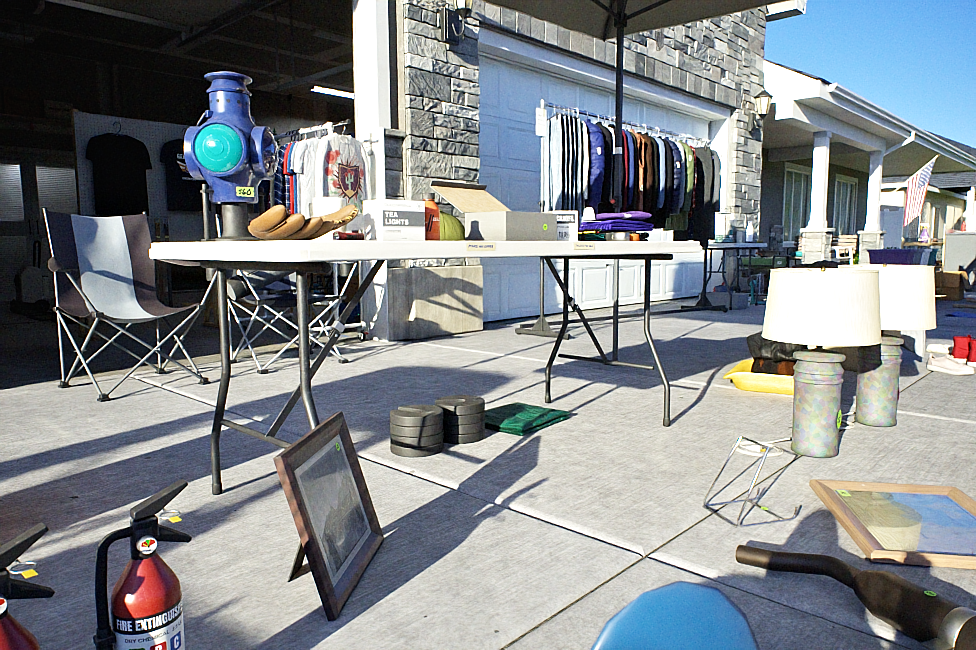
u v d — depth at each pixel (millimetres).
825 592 1424
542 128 5212
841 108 10191
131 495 2001
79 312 3502
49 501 1957
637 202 5960
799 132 12362
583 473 2174
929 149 15047
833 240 13896
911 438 2545
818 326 2173
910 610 1225
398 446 2358
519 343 5067
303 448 1386
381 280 5158
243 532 1738
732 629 566
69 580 1492
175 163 5673
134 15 6510
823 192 10873
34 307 7633
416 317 5293
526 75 6580
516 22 5920
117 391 3449
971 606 1366
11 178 9358
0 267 9343
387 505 1914
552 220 2090
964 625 1147
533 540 1682
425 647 1236
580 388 3464
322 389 3472
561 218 2181
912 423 2758
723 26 8773
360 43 5083
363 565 1507
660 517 1820
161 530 995
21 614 1354
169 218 5738
